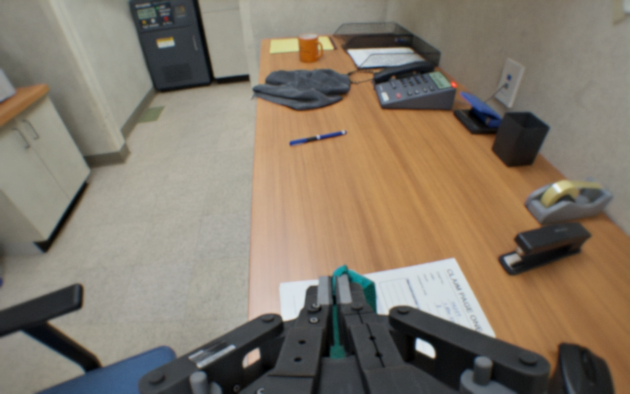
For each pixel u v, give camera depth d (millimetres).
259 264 475
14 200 1203
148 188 1807
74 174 1646
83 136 1854
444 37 1034
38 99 1383
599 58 487
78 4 1701
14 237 1340
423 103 816
